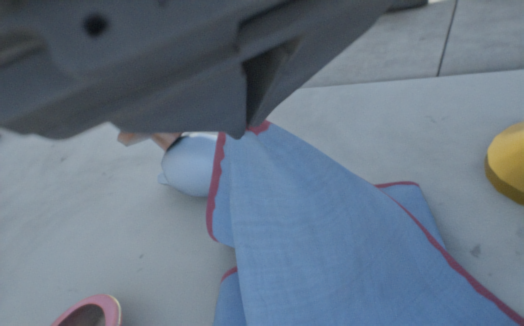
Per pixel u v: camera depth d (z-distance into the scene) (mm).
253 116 115
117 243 323
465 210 247
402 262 185
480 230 234
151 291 273
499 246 223
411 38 2136
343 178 154
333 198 146
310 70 90
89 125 56
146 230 325
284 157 135
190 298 259
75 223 362
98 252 322
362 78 1972
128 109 58
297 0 58
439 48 1969
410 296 186
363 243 160
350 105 375
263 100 99
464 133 300
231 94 77
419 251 196
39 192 426
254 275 152
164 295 267
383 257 173
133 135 294
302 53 74
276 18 57
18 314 296
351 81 1982
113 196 378
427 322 185
